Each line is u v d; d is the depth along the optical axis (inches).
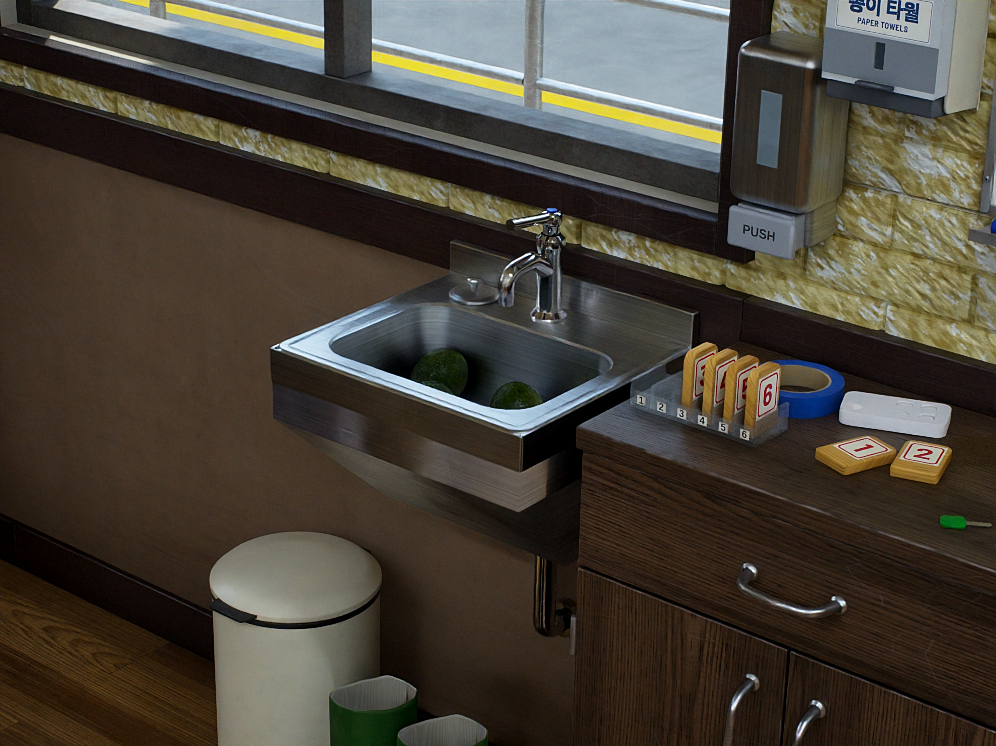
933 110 88.54
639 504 91.93
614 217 105.22
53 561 146.49
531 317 106.99
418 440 98.47
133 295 132.79
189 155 124.24
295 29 259.39
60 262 136.57
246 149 122.14
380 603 126.55
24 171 136.12
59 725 131.06
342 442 101.89
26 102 132.57
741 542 88.92
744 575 88.32
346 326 105.67
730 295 102.23
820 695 88.67
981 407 95.09
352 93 117.55
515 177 108.58
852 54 89.73
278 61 121.02
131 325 133.83
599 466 92.76
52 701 133.58
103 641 140.49
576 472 98.66
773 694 90.30
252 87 121.65
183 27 127.88
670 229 103.22
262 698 118.48
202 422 132.19
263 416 128.27
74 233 134.73
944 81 88.27
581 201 106.27
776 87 93.43
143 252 130.89
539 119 111.23
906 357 96.83
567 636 116.19
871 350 97.93
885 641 85.67
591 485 93.40
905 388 97.36
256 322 126.09
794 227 94.90
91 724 131.23
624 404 94.82
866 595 85.58
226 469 132.07
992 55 90.50
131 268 132.11
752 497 87.49
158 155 126.01
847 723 88.20
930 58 87.44
